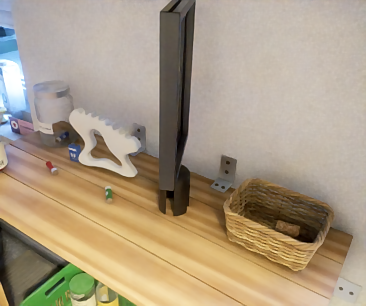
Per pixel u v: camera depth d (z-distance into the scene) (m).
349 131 0.682
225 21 0.725
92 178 0.887
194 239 0.722
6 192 0.827
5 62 1.463
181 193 0.750
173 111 0.565
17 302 1.482
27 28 1.078
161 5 0.791
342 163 0.716
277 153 0.787
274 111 0.749
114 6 0.864
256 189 0.775
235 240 0.705
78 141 1.040
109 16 0.885
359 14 0.591
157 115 0.937
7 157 0.952
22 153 0.972
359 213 0.742
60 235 0.718
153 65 0.874
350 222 0.762
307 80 0.685
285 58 0.690
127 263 0.663
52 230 0.729
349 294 0.838
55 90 0.937
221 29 0.737
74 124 0.873
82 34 0.962
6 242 1.771
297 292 0.625
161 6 0.792
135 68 0.910
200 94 0.833
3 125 1.455
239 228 0.678
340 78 0.651
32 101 1.228
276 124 0.759
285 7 0.651
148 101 0.933
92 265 0.657
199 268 0.660
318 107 0.695
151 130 0.973
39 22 1.037
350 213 0.753
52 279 1.244
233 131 0.826
